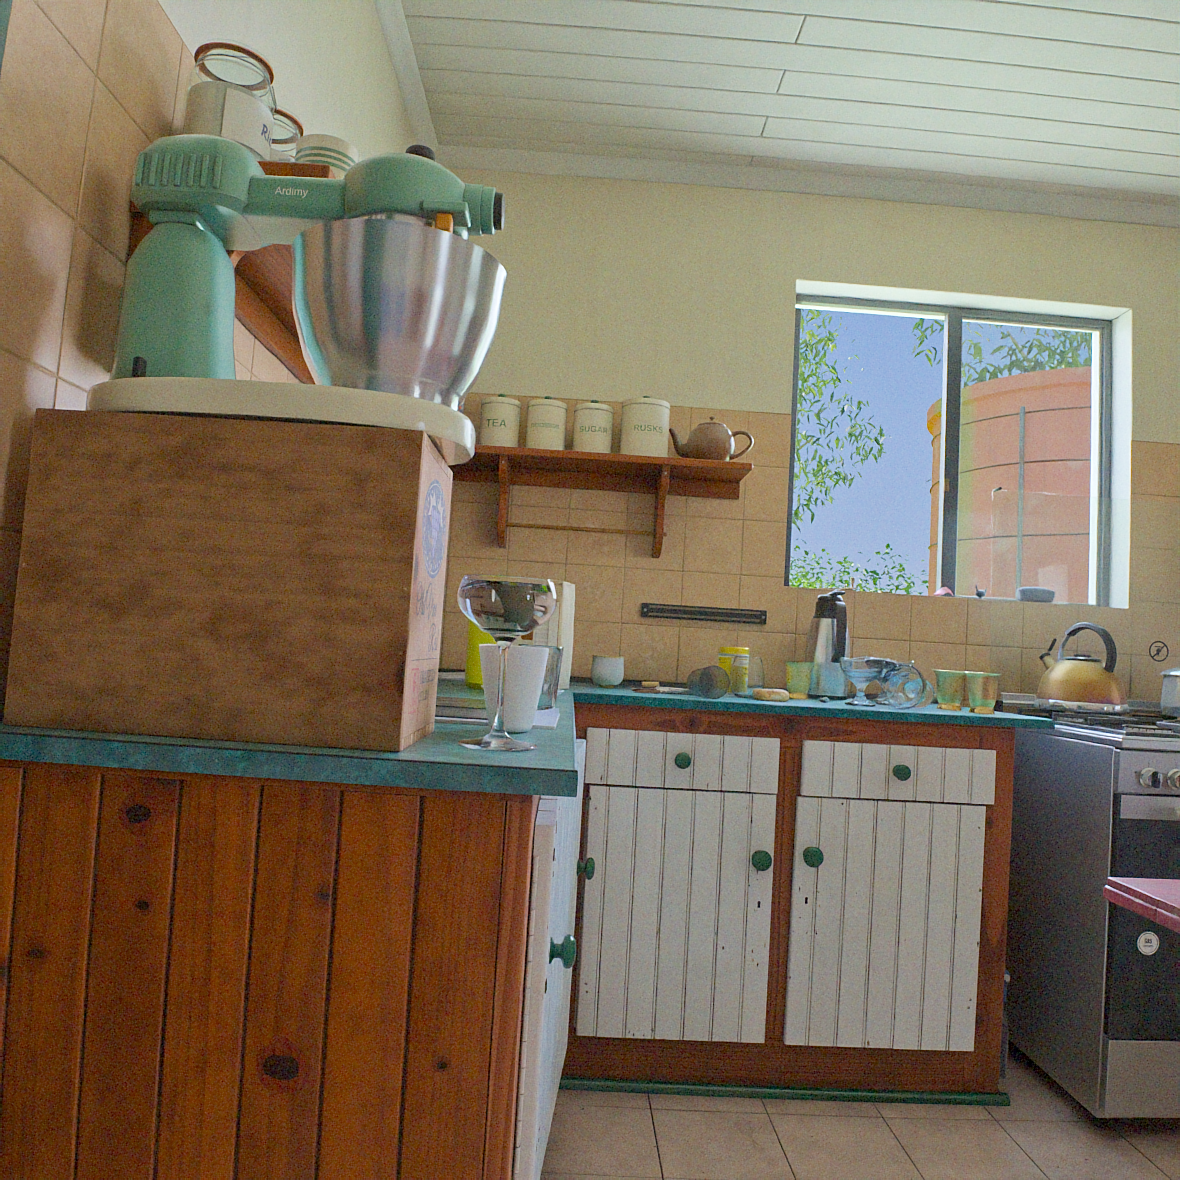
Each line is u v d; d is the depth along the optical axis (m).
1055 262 2.736
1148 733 1.928
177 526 0.798
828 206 2.730
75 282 0.912
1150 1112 1.847
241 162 0.873
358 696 0.792
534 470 2.632
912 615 2.647
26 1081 0.737
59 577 0.793
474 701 1.222
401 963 0.751
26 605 0.791
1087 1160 1.772
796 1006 1.999
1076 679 2.343
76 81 0.880
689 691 2.218
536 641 1.870
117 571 0.794
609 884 2.008
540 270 2.696
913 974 2.010
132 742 0.740
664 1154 1.736
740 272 2.710
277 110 1.174
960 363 2.807
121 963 0.745
